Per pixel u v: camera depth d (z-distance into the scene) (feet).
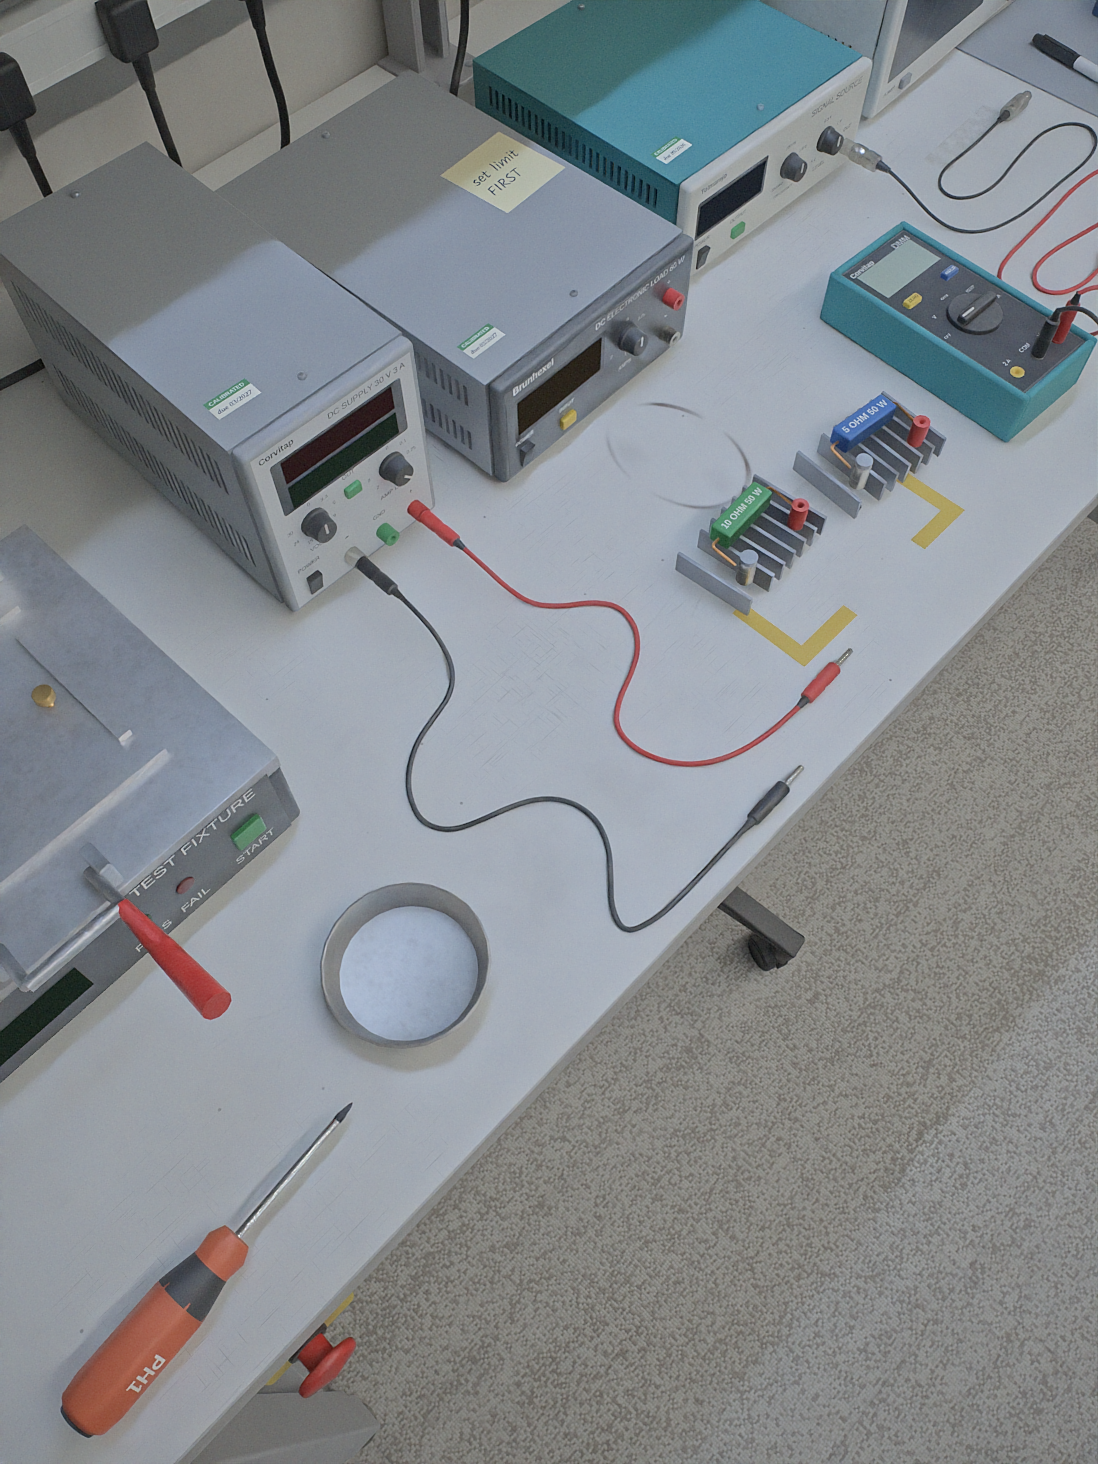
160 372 2.276
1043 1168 4.830
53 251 2.447
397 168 2.861
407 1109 2.107
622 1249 4.705
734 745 2.452
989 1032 5.100
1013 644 6.054
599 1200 4.795
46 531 2.750
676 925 2.266
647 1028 5.129
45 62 2.565
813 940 5.310
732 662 2.550
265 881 2.321
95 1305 1.961
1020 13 3.675
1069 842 5.522
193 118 3.278
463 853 2.344
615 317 2.671
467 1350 4.541
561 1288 4.640
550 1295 4.629
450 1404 4.454
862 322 2.940
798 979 5.225
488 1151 4.892
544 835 2.360
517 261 2.700
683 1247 4.706
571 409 2.778
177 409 2.236
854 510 2.698
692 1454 4.365
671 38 3.135
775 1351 4.524
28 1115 2.111
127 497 2.796
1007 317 2.849
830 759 2.434
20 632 2.258
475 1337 4.562
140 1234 2.013
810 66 3.068
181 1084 2.134
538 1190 4.816
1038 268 3.118
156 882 2.091
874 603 2.619
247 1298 1.963
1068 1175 4.815
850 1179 4.820
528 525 2.738
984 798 5.637
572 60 3.094
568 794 2.403
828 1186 4.808
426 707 2.507
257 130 3.456
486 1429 4.413
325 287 2.384
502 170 2.851
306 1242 2.004
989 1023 5.119
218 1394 1.896
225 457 2.209
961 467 2.804
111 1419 1.828
